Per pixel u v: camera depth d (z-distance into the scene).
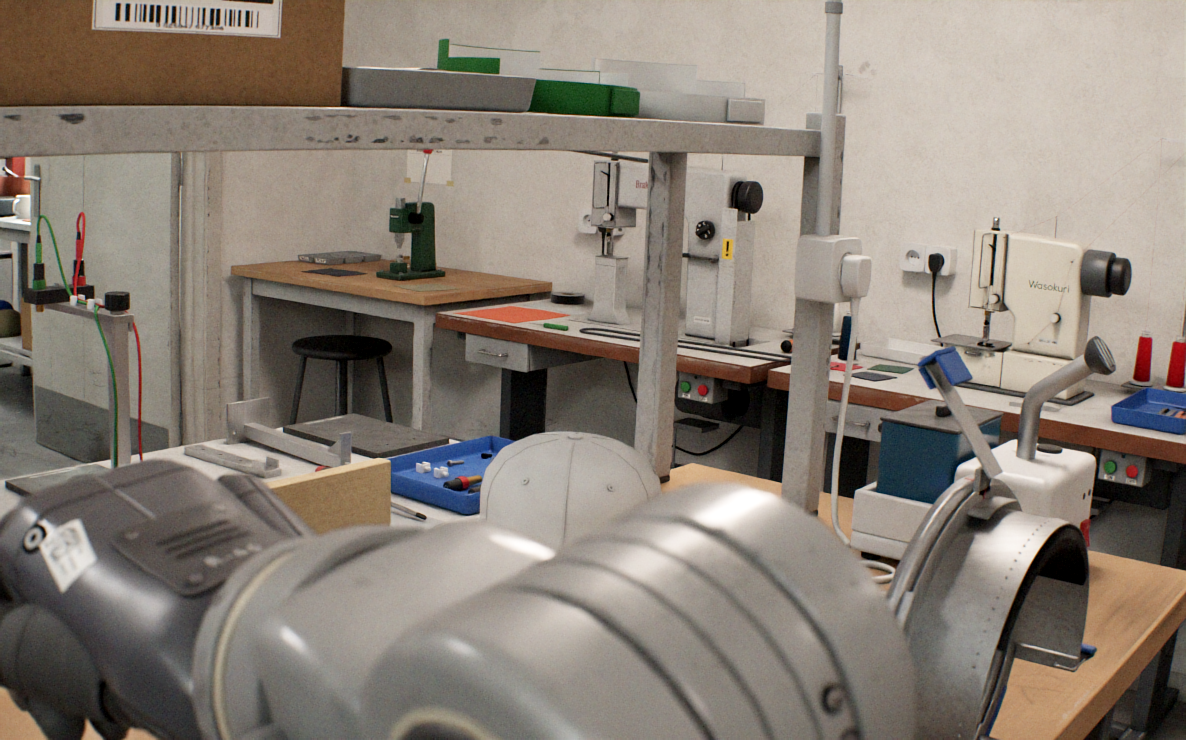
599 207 3.523
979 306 2.897
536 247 4.158
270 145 0.871
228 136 0.843
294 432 2.047
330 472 1.441
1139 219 2.969
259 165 4.322
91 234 4.545
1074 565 0.719
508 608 0.183
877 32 3.344
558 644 0.175
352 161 4.640
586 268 4.044
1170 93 2.876
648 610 0.183
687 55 3.722
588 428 4.113
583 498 1.292
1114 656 1.136
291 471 1.846
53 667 0.289
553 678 0.169
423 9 4.347
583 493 1.293
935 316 3.288
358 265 4.355
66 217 4.648
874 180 3.408
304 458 1.904
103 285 4.526
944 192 3.287
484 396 4.373
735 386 3.123
